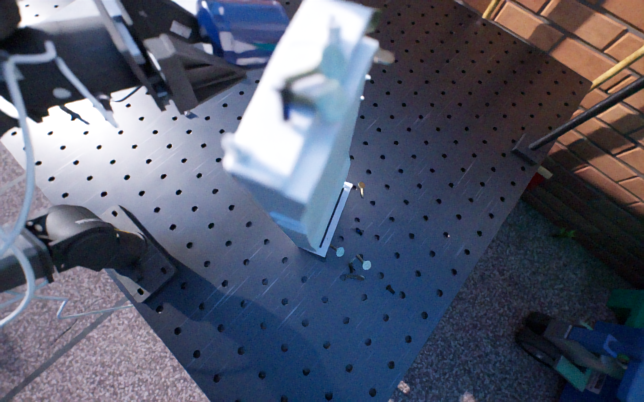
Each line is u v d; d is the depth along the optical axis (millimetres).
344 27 122
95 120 503
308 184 112
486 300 1099
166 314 391
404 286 426
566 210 1133
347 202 472
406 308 414
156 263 407
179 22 266
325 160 118
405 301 418
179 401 916
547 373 1014
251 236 440
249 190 133
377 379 377
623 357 738
